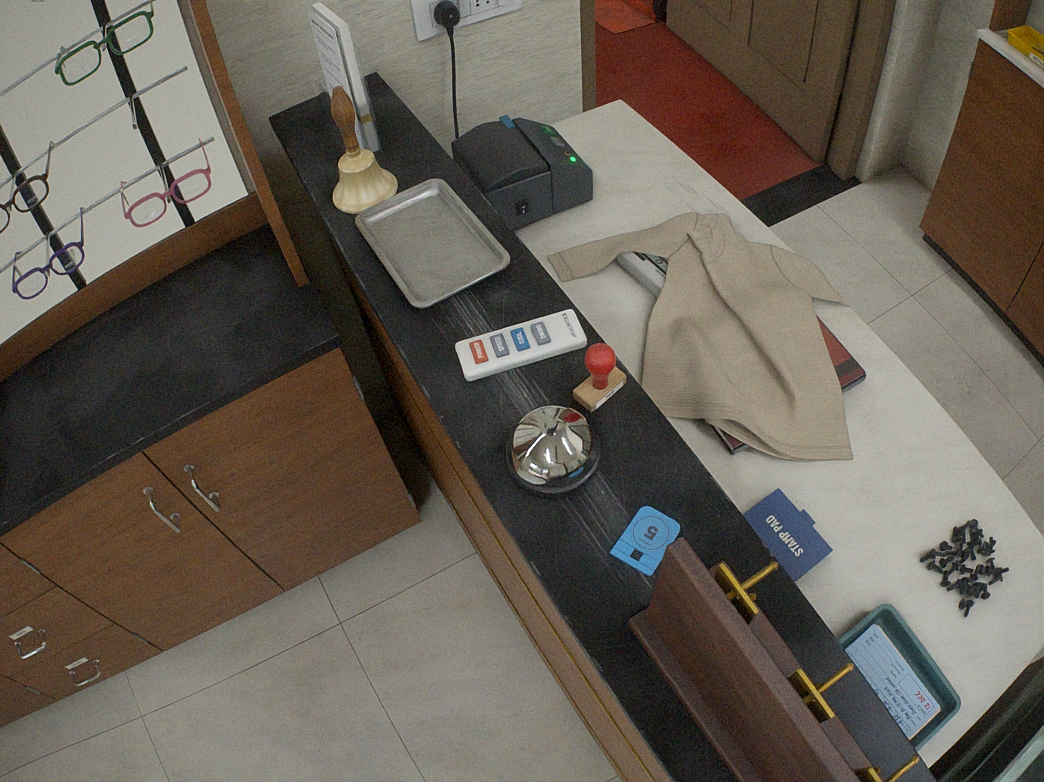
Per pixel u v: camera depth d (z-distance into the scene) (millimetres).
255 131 1104
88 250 1014
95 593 1174
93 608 1210
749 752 484
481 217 851
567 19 1255
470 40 1191
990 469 890
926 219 2017
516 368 732
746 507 892
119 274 1081
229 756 1408
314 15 793
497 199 1093
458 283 791
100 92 831
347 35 775
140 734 1422
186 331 1073
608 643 580
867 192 2270
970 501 868
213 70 760
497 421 700
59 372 1049
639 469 665
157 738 1420
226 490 1183
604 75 2675
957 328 1948
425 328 765
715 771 513
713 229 1116
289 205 1257
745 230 1148
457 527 1712
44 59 722
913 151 2248
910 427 937
